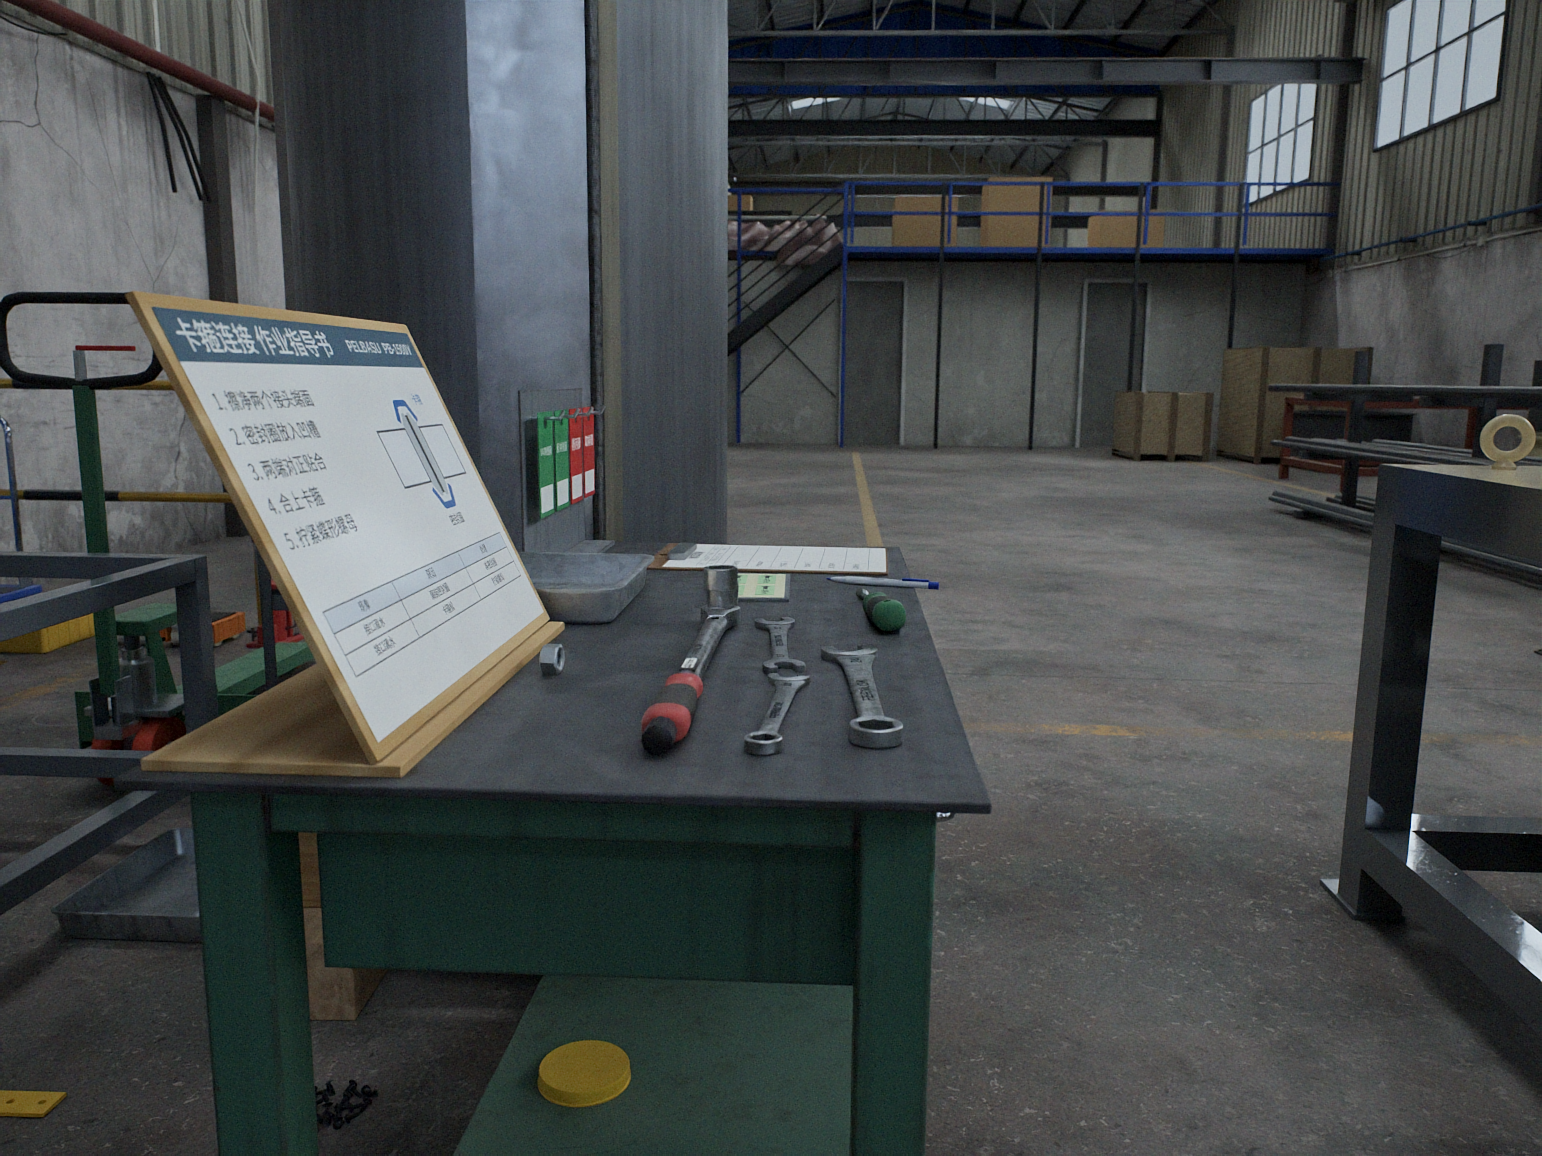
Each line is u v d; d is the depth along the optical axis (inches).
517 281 70.32
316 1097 66.43
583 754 30.69
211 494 183.83
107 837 86.08
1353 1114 66.23
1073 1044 72.93
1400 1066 70.93
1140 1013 76.59
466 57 67.87
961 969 82.07
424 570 36.15
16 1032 73.07
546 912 32.00
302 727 31.75
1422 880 80.27
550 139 69.52
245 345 31.16
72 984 78.86
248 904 30.18
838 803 27.67
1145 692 155.71
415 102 68.48
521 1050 58.06
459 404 71.25
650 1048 58.35
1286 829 108.41
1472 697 154.86
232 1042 30.87
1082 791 117.90
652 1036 59.41
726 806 27.84
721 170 80.84
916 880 29.14
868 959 29.56
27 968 80.91
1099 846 104.01
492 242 69.71
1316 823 109.96
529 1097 54.29
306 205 73.95
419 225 69.67
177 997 77.35
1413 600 85.99
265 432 30.21
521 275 70.31
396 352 41.84
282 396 31.96
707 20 76.61
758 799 27.75
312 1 70.45
